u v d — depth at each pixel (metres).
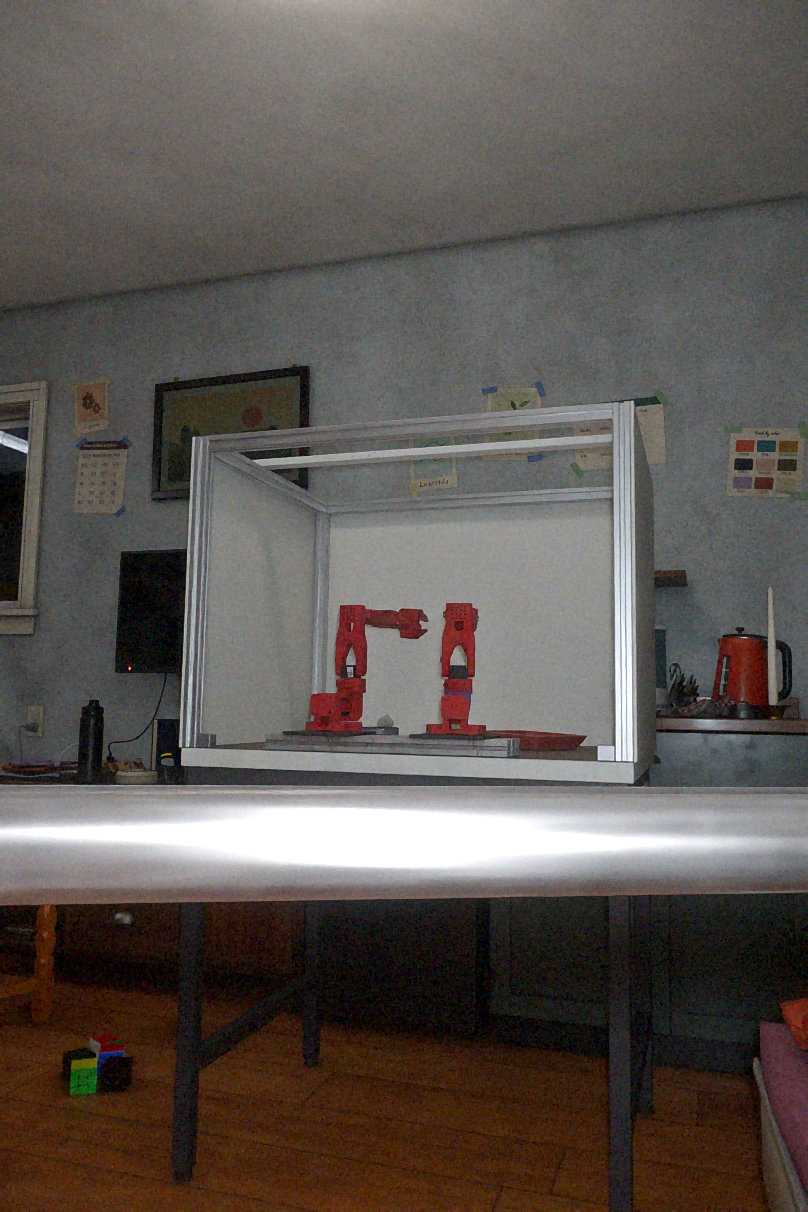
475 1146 1.850
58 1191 1.654
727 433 2.801
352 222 3.001
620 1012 1.494
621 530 1.575
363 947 2.474
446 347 3.114
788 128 2.482
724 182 2.740
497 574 2.283
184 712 1.783
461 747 1.628
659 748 2.312
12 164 2.708
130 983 2.886
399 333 3.173
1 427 3.784
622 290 2.949
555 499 2.229
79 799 0.174
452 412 3.082
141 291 3.524
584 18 2.099
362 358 3.206
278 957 2.608
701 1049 2.272
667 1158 1.813
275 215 2.966
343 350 3.232
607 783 1.541
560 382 2.979
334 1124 1.937
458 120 2.471
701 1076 2.224
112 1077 2.084
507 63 2.250
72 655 3.439
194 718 1.775
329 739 1.699
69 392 3.576
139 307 3.518
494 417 1.659
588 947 2.320
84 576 3.461
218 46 2.208
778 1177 1.055
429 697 2.301
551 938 2.350
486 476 3.021
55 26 2.152
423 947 2.424
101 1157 1.780
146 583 3.238
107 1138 1.858
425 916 2.431
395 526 2.378
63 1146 1.821
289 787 0.185
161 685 3.309
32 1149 1.807
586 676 2.190
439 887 0.181
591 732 2.172
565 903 2.349
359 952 2.476
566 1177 1.733
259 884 0.175
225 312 3.398
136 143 2.596
